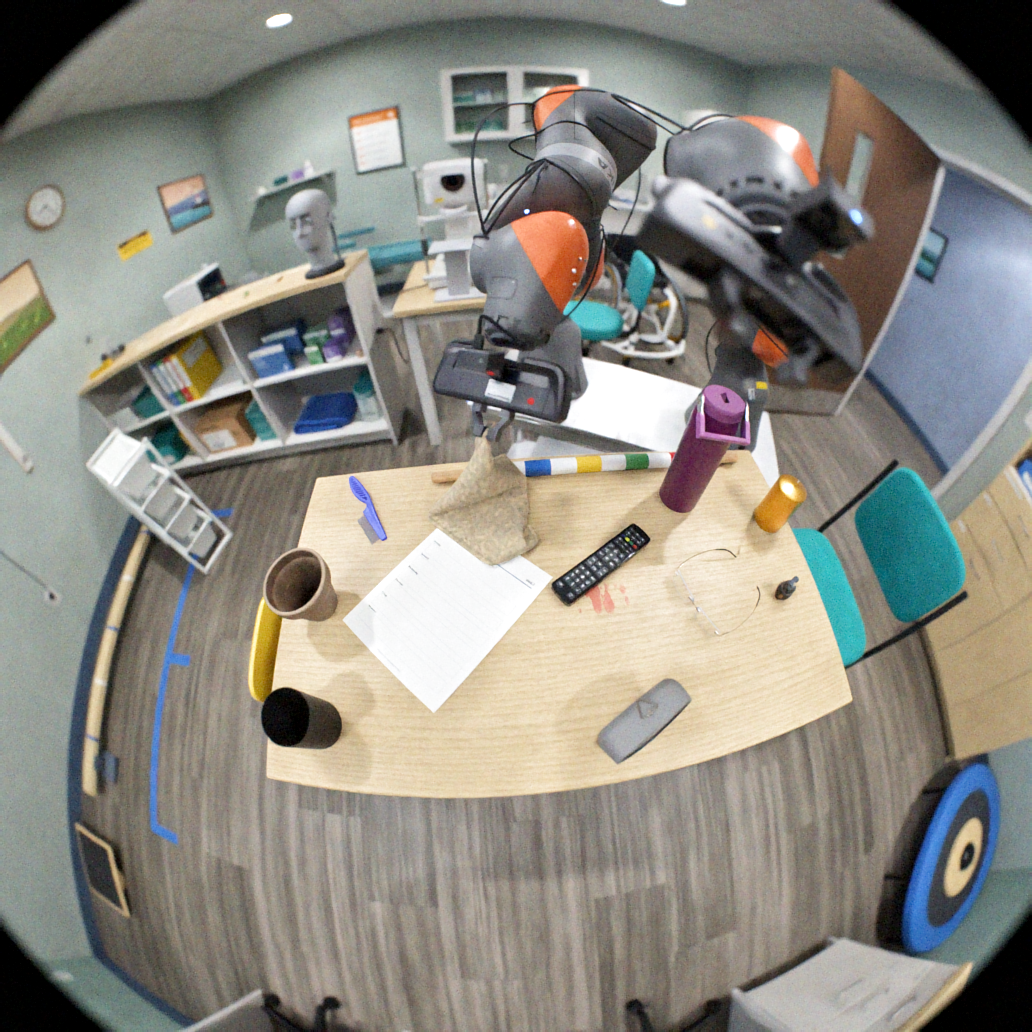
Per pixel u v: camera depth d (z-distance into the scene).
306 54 0.885
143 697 1.029
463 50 1.184
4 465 0.546
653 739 0.441
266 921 0.589
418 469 0.732
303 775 0.411
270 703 0.396
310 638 0.535
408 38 1.003
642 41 1.014
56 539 0.922
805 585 0.555
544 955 0.613
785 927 0.510
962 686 0.696
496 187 2.185
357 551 0.627
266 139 1.501
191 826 0.754
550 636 0.537
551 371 0.433
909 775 0.709
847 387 1.741
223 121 1.149
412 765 0.432
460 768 0.431
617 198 2.373
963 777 0.449
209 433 1.588
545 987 0.527
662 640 0.524
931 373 1.600
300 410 1.857
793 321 0.180
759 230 0.163
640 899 0.714
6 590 0.546
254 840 0.785
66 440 0.970
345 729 0.456
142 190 0.896
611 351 2.295
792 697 0.447
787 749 0.936
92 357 1.057
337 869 0.774
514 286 0.401
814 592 0.545
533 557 0.613
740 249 0.160
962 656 0.737
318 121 1.525
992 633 0.579
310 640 0.534
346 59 1.058
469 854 0.840
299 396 1.834
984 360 0.974
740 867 0.719
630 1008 0.414
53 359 0.761
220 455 1.705
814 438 1.836
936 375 1.548
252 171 1.721
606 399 1.033
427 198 1.046
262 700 0.696
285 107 1.293
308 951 0.546
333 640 0.535
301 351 1.477
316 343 1.468
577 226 0.373
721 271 0.168
